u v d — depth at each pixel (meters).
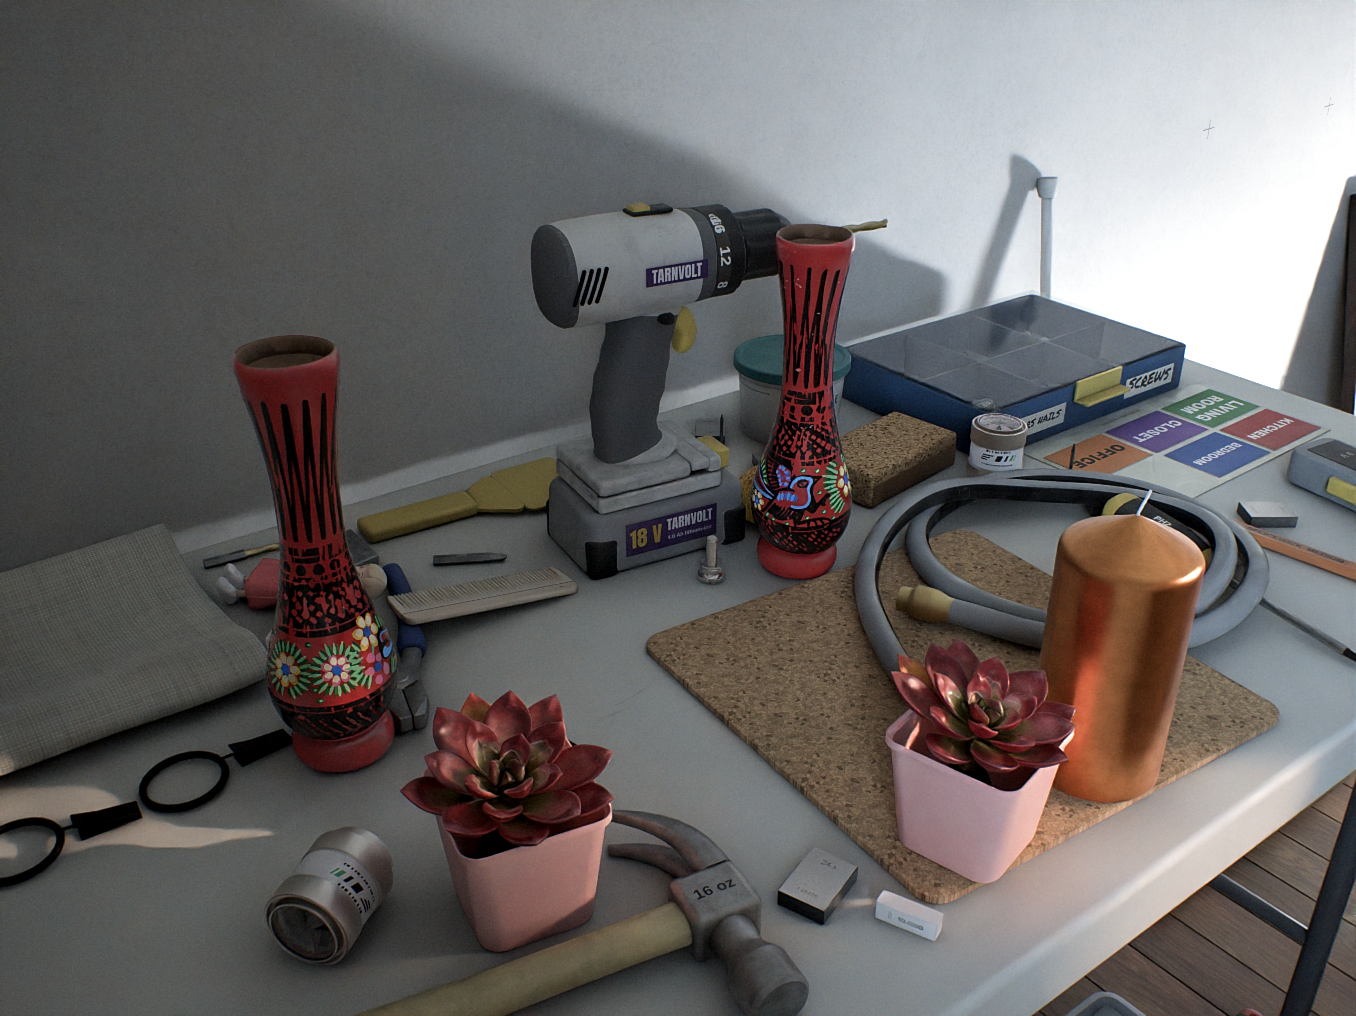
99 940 0.579
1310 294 1.845
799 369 0.805
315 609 0.642
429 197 0.950
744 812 0.660
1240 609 0.792
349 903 0.558
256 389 0.585
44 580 0.801
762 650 0.783
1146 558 0.607
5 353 0.810
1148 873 0.623
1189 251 1.605
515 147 0.977
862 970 0.568
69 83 0.775
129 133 0.807
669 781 0.682
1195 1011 1.458
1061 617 0.635
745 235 0.834
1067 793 0.665
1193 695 0.744
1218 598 0.848
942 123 1.250
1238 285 1.710
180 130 0.825
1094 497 0.935
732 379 1.207
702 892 0.573
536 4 0.943
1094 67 1.359
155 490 0.905
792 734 0.710
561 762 0.581
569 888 0.572
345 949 0.557
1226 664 0.780
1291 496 0.981
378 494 1.019
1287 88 1.605
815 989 0.558
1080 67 1.345
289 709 0.659
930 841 0.616
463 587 0.833
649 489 0.857
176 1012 0.544
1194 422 1.101
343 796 0.669
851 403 1.136
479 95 0.943
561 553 0.897
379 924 0.590
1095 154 1.415
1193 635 0.776
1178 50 1.437
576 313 0.786
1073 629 0.628
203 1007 0.547
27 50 0.754
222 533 0.949
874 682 0.754
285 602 0.646
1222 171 1.584
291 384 0.584
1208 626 0.780
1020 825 0.601
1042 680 0.623
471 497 0.957
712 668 0.766
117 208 0.819
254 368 0.582
